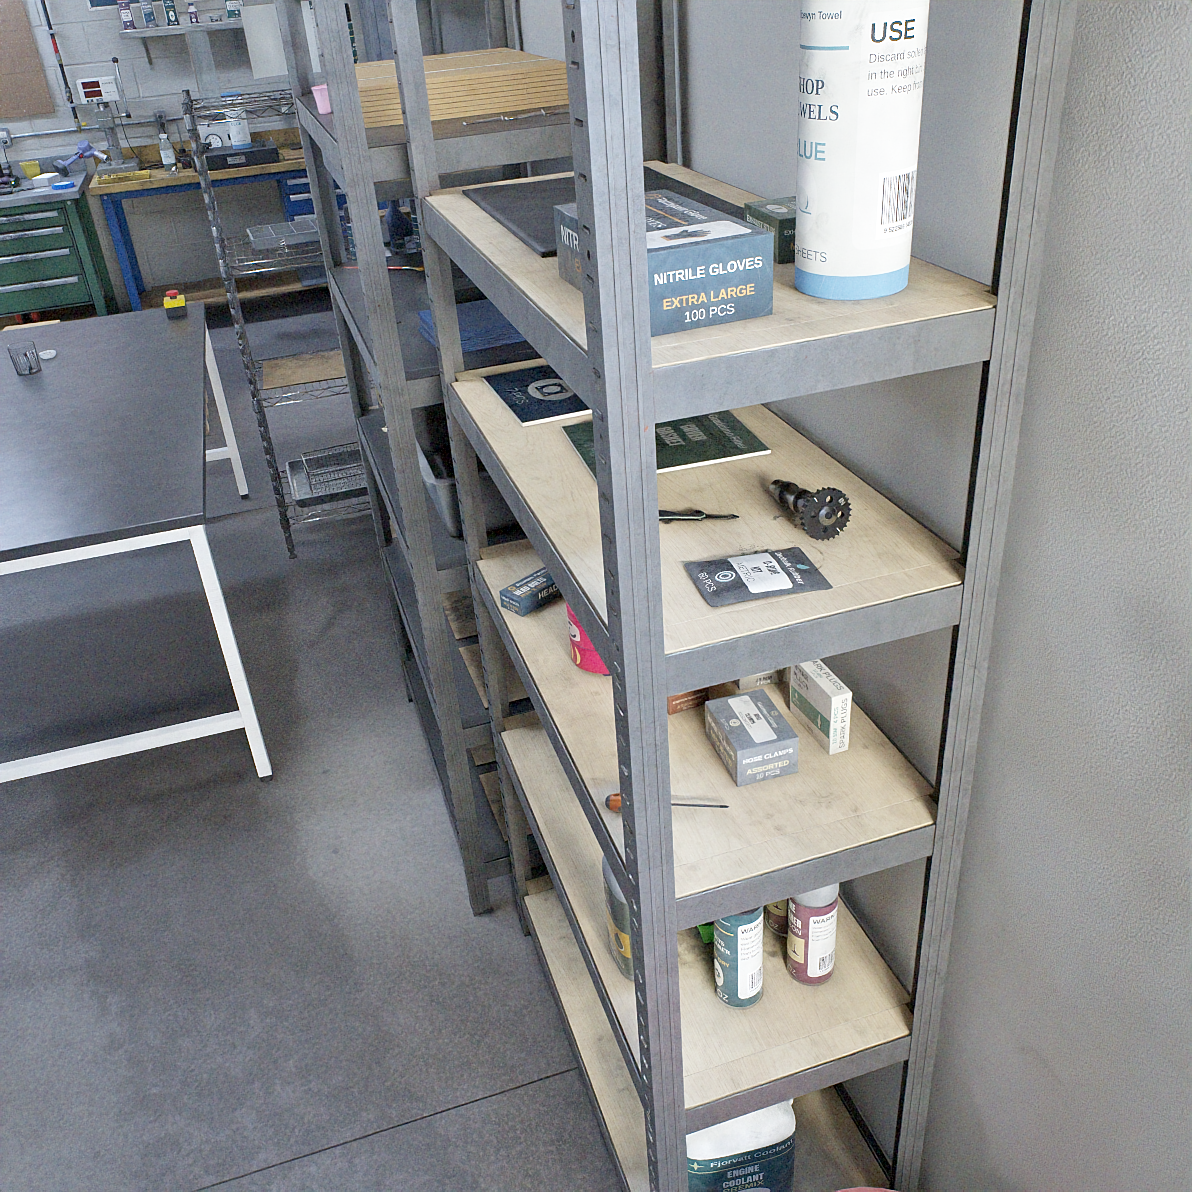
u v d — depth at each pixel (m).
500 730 2.090
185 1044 2.195
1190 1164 1.057
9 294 6.011
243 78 6.453
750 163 1.495
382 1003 2.245
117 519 2.485
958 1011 1.445
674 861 1.251
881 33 0.900
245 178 6.134
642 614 1.005
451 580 2.020
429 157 1.616
